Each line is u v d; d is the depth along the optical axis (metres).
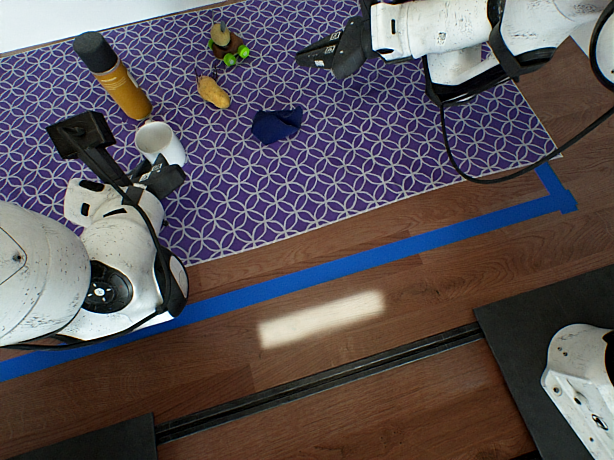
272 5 0.953
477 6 0.477
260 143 0.784
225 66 0.868
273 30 0.917
